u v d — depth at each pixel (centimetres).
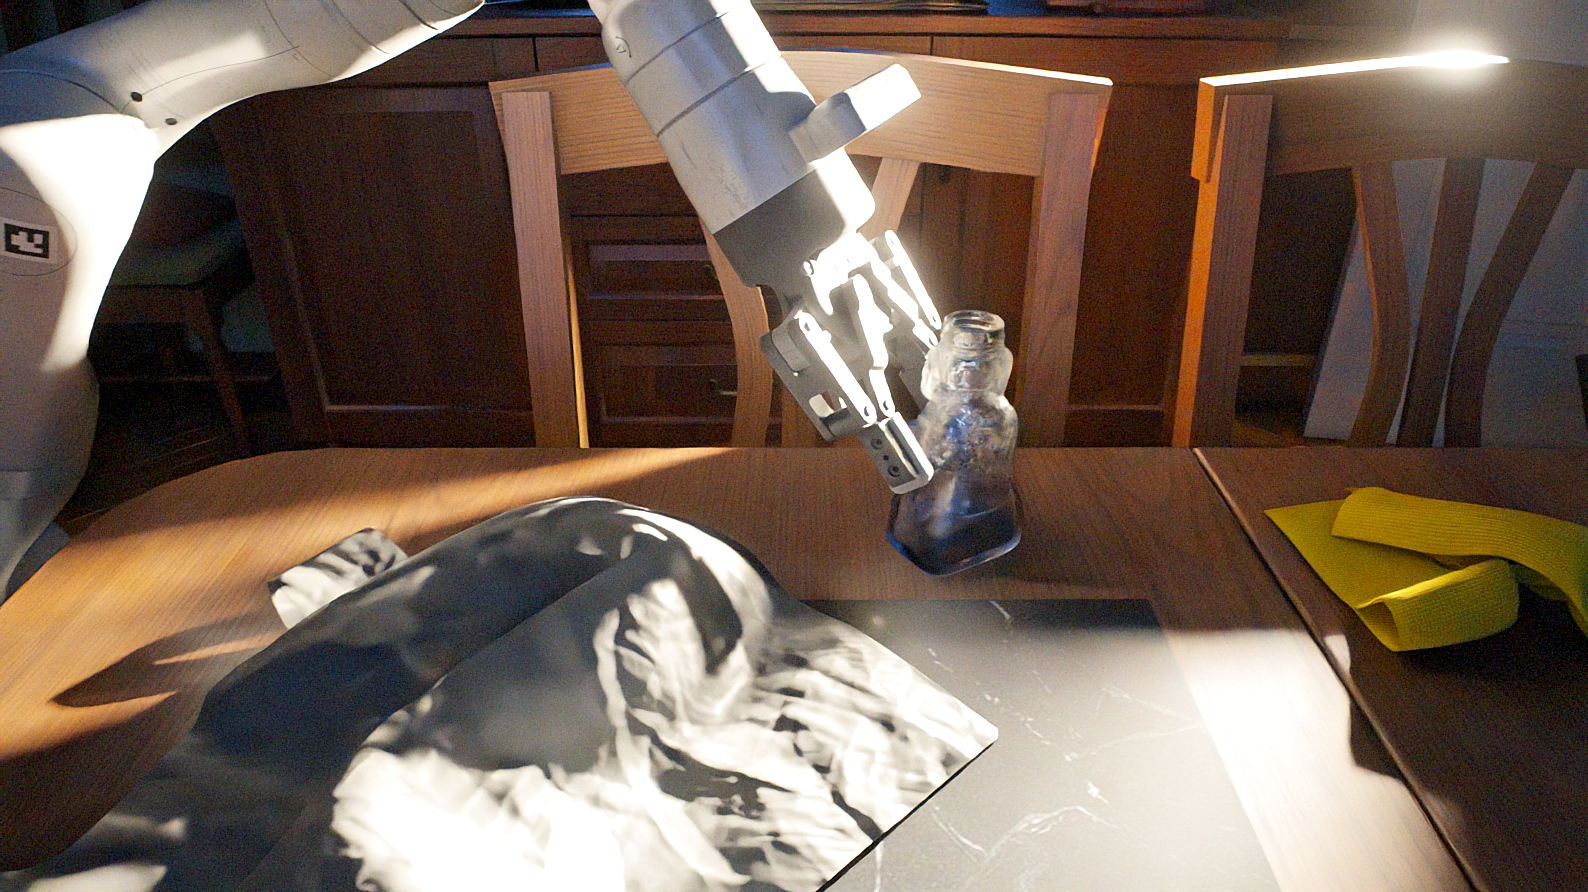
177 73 49.2
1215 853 36.6
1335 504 55.6
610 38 44.8
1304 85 67.9
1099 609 48.8
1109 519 55.7
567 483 58.9
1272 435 216.5
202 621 48.0
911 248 172.4
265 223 169.9
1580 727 41.8
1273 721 42.4
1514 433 205.6
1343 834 37.3
